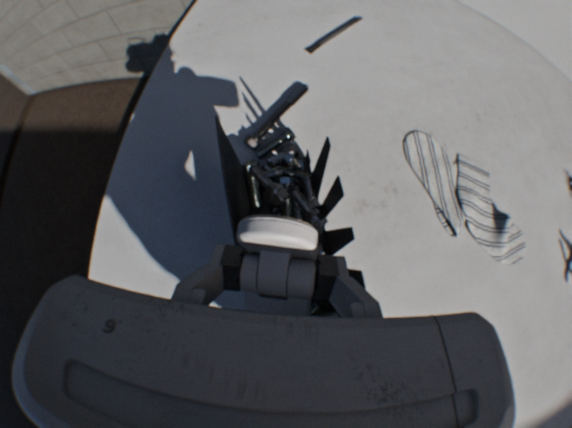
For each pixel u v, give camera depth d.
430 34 0.424
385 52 0.409
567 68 0.406
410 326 0.093
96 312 0.077
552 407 0.273
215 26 0.420
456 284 0.343
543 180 0.373
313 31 0.416
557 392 0.283
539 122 0.397
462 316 0.098
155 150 0.376
